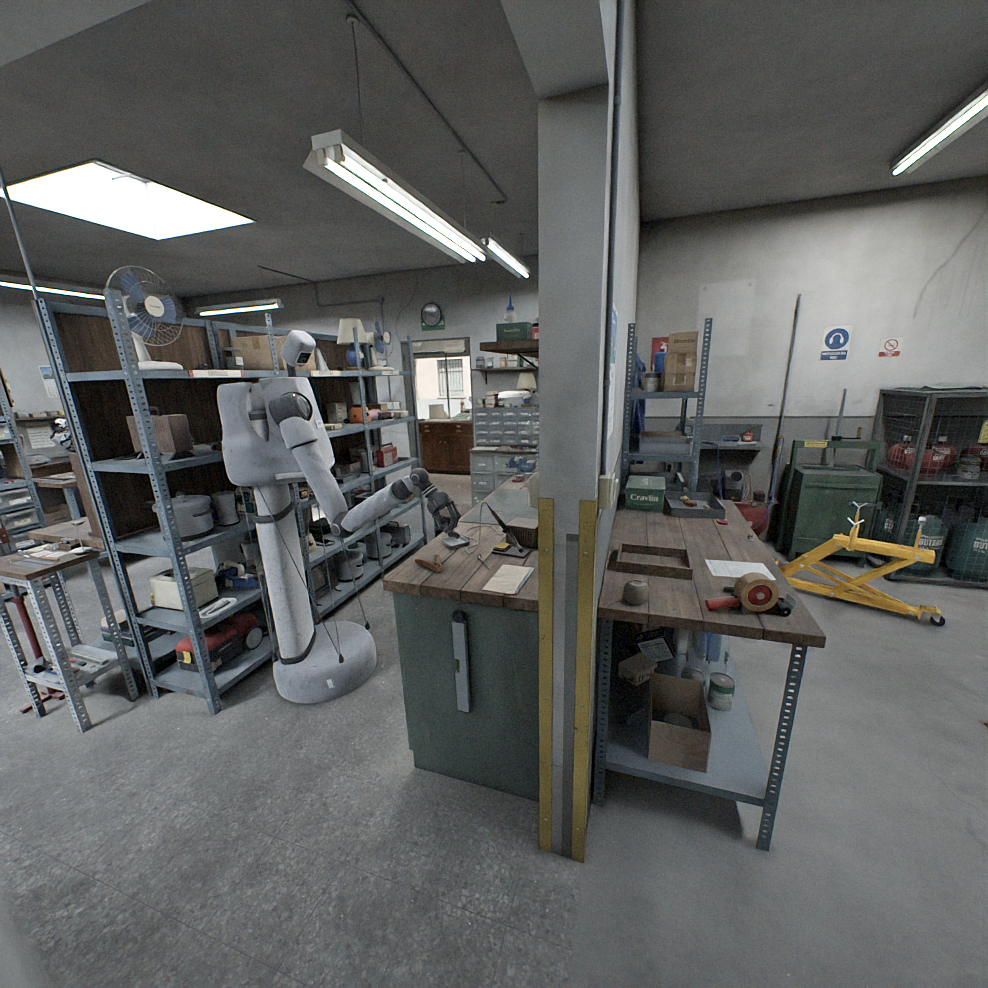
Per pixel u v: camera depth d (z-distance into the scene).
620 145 1.265
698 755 1.554
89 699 2.364
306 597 2.453
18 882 1.491
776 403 3.882
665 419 4.209
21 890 1.467
